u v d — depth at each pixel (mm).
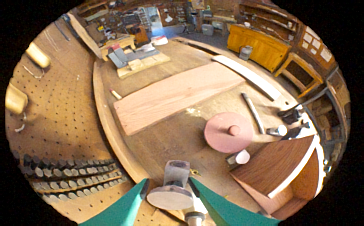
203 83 285
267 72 1408
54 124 95
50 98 101
